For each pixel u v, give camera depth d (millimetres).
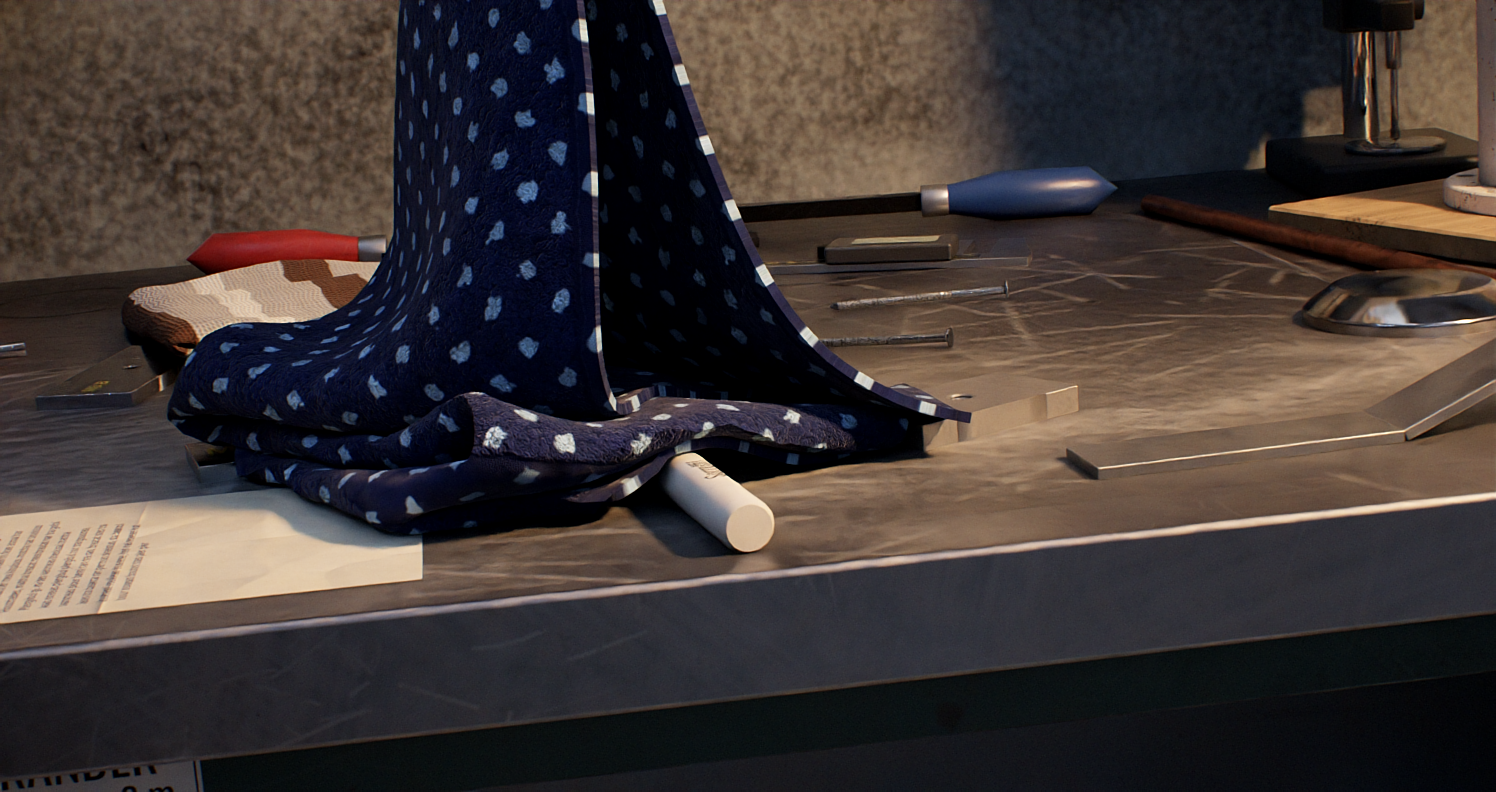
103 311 1180
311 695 650
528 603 653
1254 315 960
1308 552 679
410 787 706
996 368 897
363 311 844
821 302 1059
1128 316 977
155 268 1311
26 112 1291
